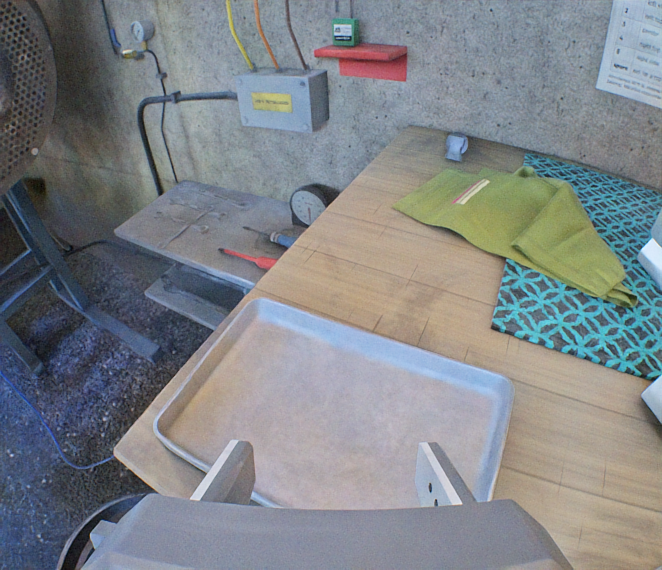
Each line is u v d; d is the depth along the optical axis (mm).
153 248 794
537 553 58
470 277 326
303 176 815
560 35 412
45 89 661
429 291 316
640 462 186
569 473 192
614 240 351
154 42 743
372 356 265
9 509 849
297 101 612
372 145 687
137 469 209
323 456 214
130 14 713
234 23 633
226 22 638
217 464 117
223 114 801
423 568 58
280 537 68
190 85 786
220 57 701
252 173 882
